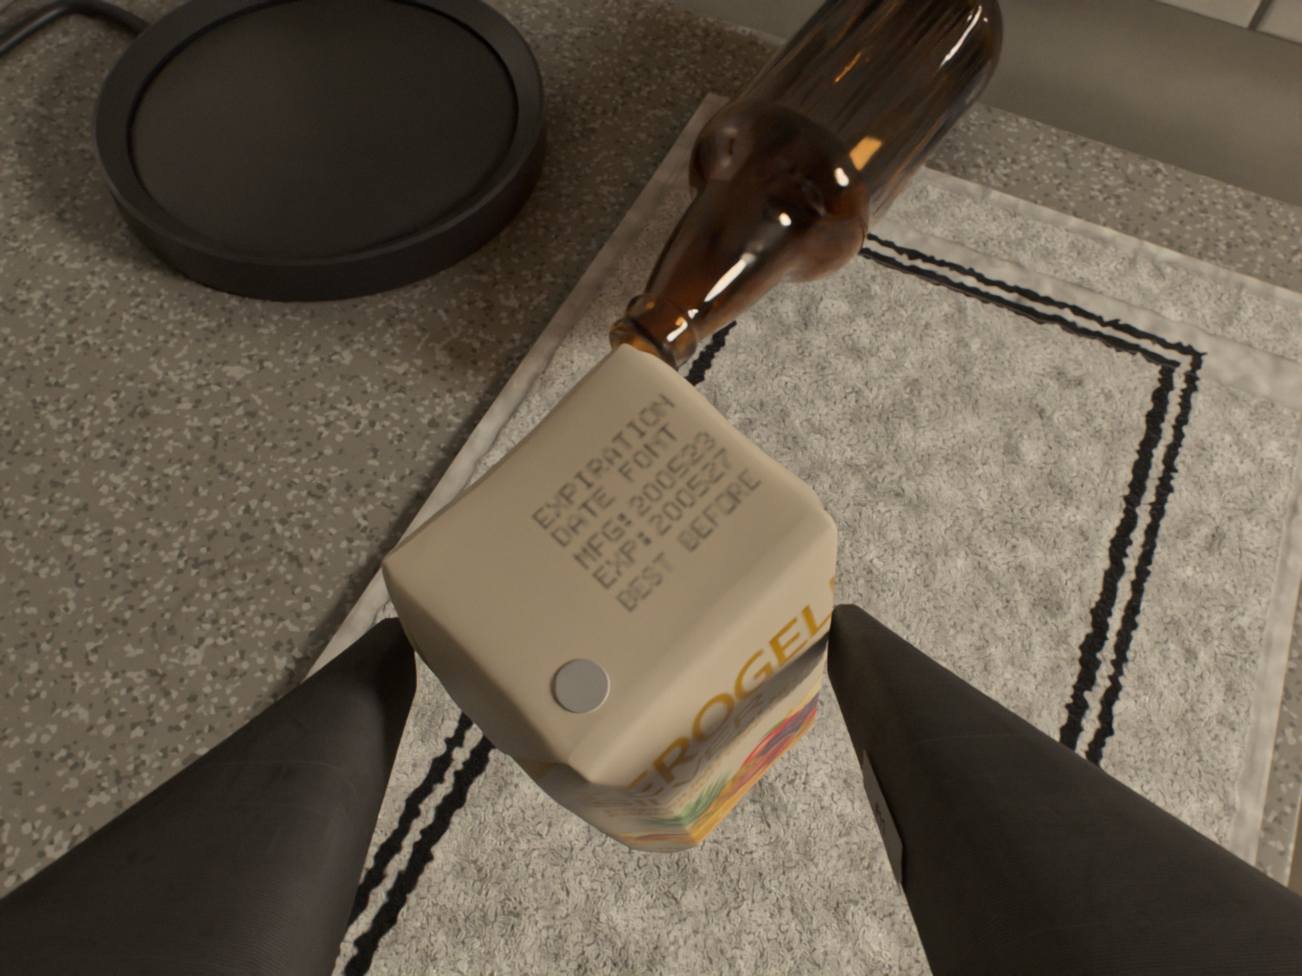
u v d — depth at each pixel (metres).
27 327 0.433
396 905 0.327
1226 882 0.092
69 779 0.346
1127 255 0.471
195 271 0.440
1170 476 0.415
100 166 0.447
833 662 0.143
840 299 0.451
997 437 0.421
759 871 0.336
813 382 0.430
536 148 0.468
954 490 0.408
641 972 0.320
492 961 0.320
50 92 0.499
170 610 0.376
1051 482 0.412
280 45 0.497
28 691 0.359
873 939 0.328
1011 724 0.116
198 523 0.393
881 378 0.432
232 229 0.441
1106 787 0.106
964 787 0.106
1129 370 0.440
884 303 0.452
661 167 0.485
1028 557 0.395
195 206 0.447
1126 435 0.424
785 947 0.325
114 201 0.468
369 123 0.475
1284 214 0.493
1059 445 0.420
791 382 0.430
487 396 0.425
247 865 0.096
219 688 0.362
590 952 0.323
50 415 0.413
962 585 0.388
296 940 0.092
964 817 0.102
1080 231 0.477
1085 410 0.429
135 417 0.414
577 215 0.475
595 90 0.515
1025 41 0.511
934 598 0.385
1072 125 0.534
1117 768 0.357
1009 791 0.105
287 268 0.427
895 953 0.326
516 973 0.319
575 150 0.495
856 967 0.323
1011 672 0.373
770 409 0.423
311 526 0.394
